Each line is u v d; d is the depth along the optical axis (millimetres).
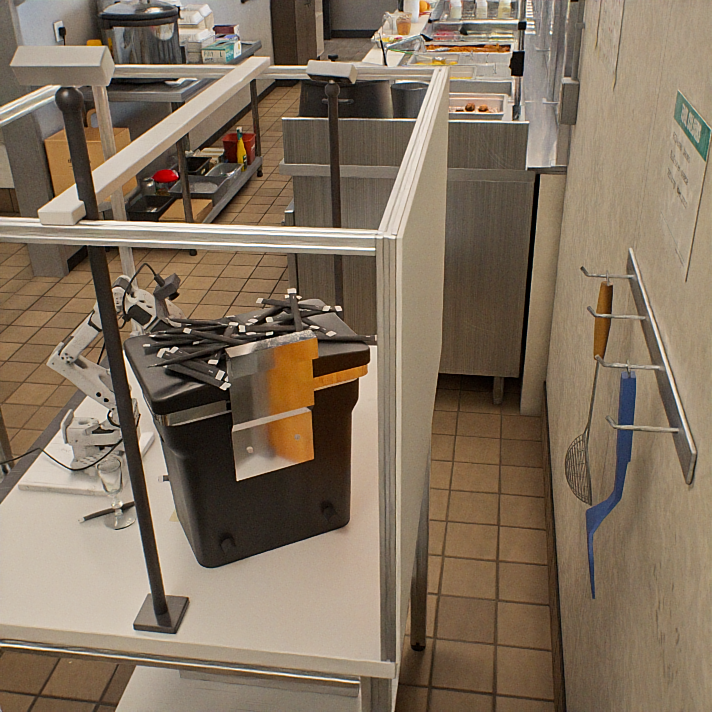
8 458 2571
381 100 2859
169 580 1242
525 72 4027
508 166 2749
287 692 1830
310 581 1235
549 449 2719
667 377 1012
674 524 959
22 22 3876
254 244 848
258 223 5018
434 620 2307
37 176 4129
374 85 2821
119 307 1332
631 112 1450
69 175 4140
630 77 1485
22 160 4101
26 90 3929
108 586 1234
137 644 1157
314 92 2834
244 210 5218
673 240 1043
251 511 1241
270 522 1265
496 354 3083
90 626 1169
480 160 2754
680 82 1066
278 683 1829
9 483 1458
